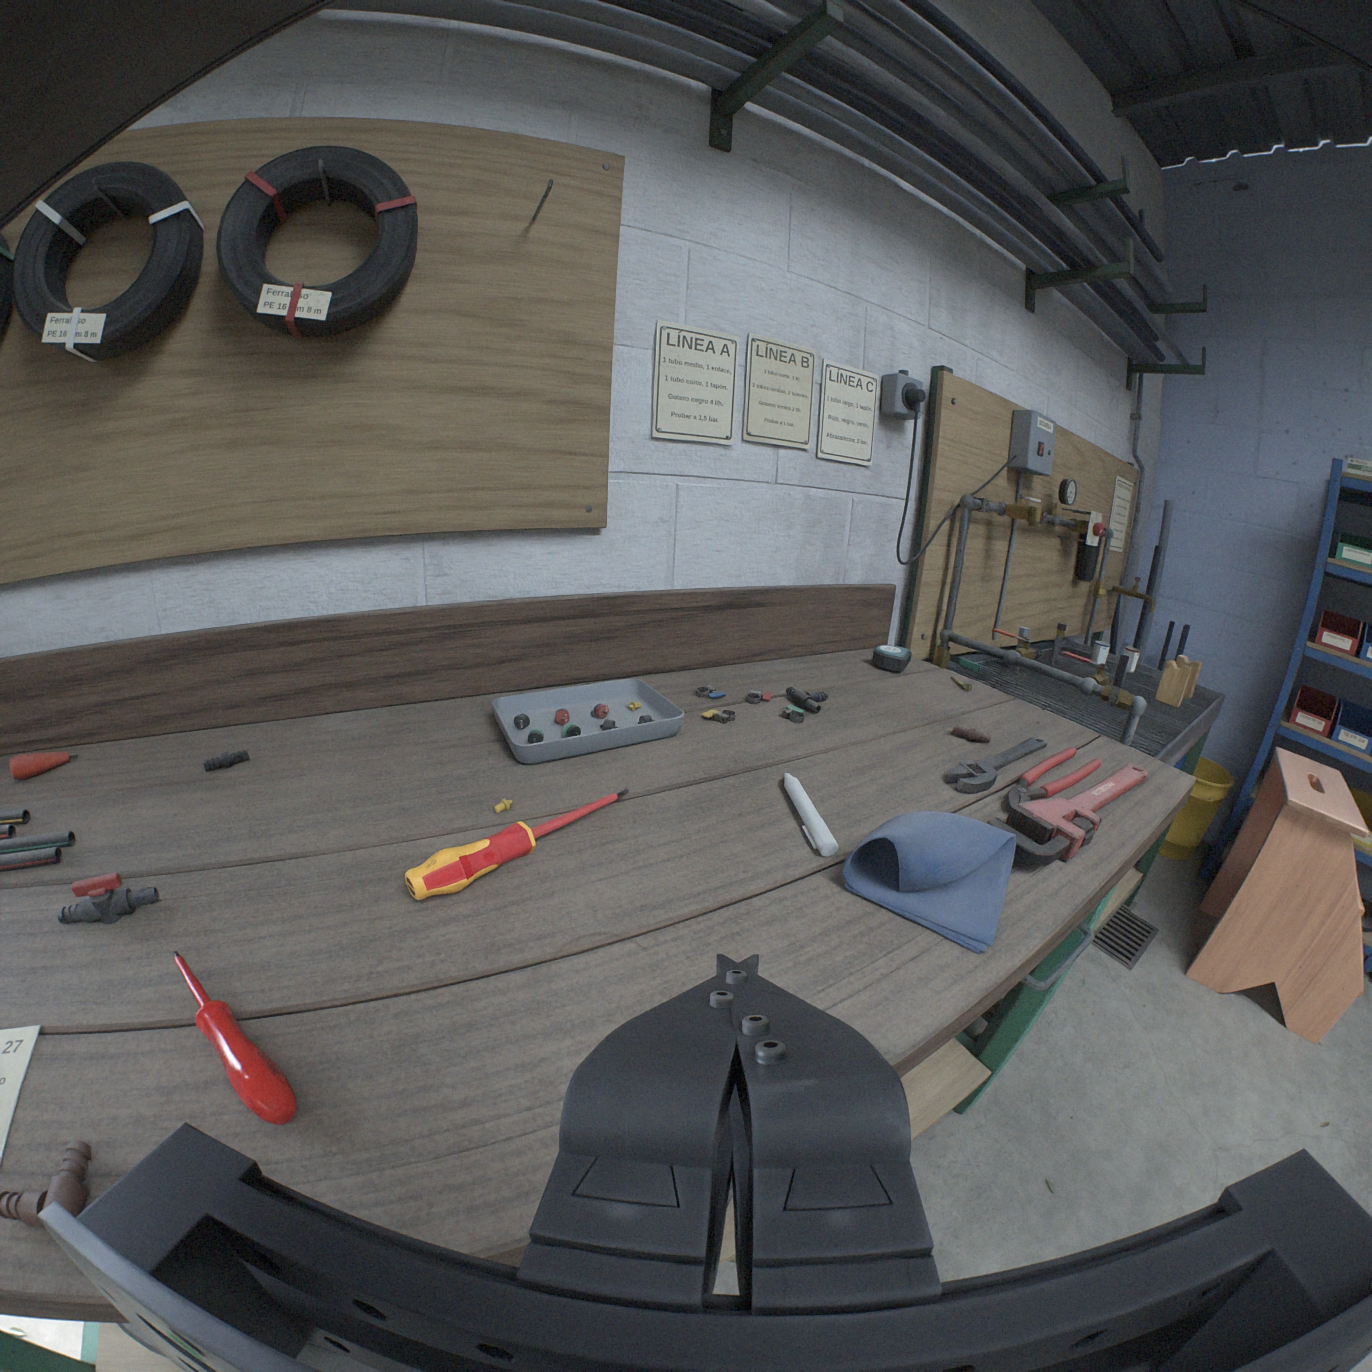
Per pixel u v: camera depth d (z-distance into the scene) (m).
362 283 0.465
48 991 0.192
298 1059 0.223
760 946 0.352
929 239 0.887
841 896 0.402
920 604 1.130
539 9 0.403
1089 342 1.269
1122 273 0.830
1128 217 0.866
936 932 0.359
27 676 0.423
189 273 0.383
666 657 0.885
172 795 0.433
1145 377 1.528
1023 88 0.585
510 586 0.770
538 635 0.772
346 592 0.661
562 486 0.736
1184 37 0.600
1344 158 0.594
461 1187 0.179
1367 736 0.944
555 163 0.554
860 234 0.817
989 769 0.579
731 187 0.687
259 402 0.510
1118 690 0.770
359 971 0.294
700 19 0.427
